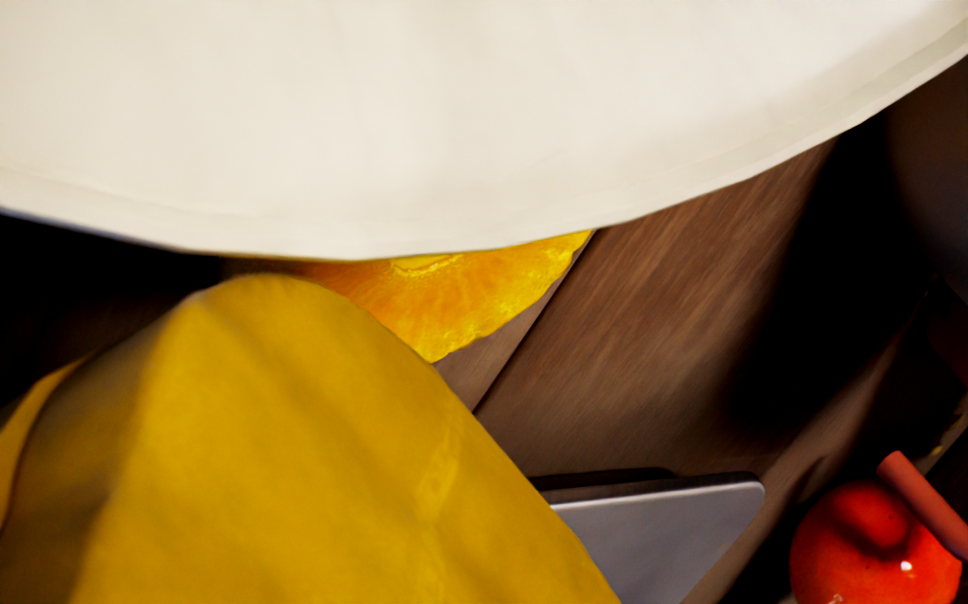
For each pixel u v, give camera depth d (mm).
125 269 175
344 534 86
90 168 83
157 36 92
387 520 94
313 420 92
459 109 109
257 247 92
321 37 105
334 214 99
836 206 279
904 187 246
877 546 380
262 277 100
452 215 107
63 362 181
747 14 126
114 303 178
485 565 110
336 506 87
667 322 272
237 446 80
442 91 109
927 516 346
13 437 81
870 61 128
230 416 81
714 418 322
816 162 260
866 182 279
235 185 92
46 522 70
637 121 117
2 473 78
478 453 121
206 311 87
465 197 107
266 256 93
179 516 72
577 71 118
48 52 81
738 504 308
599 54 119
